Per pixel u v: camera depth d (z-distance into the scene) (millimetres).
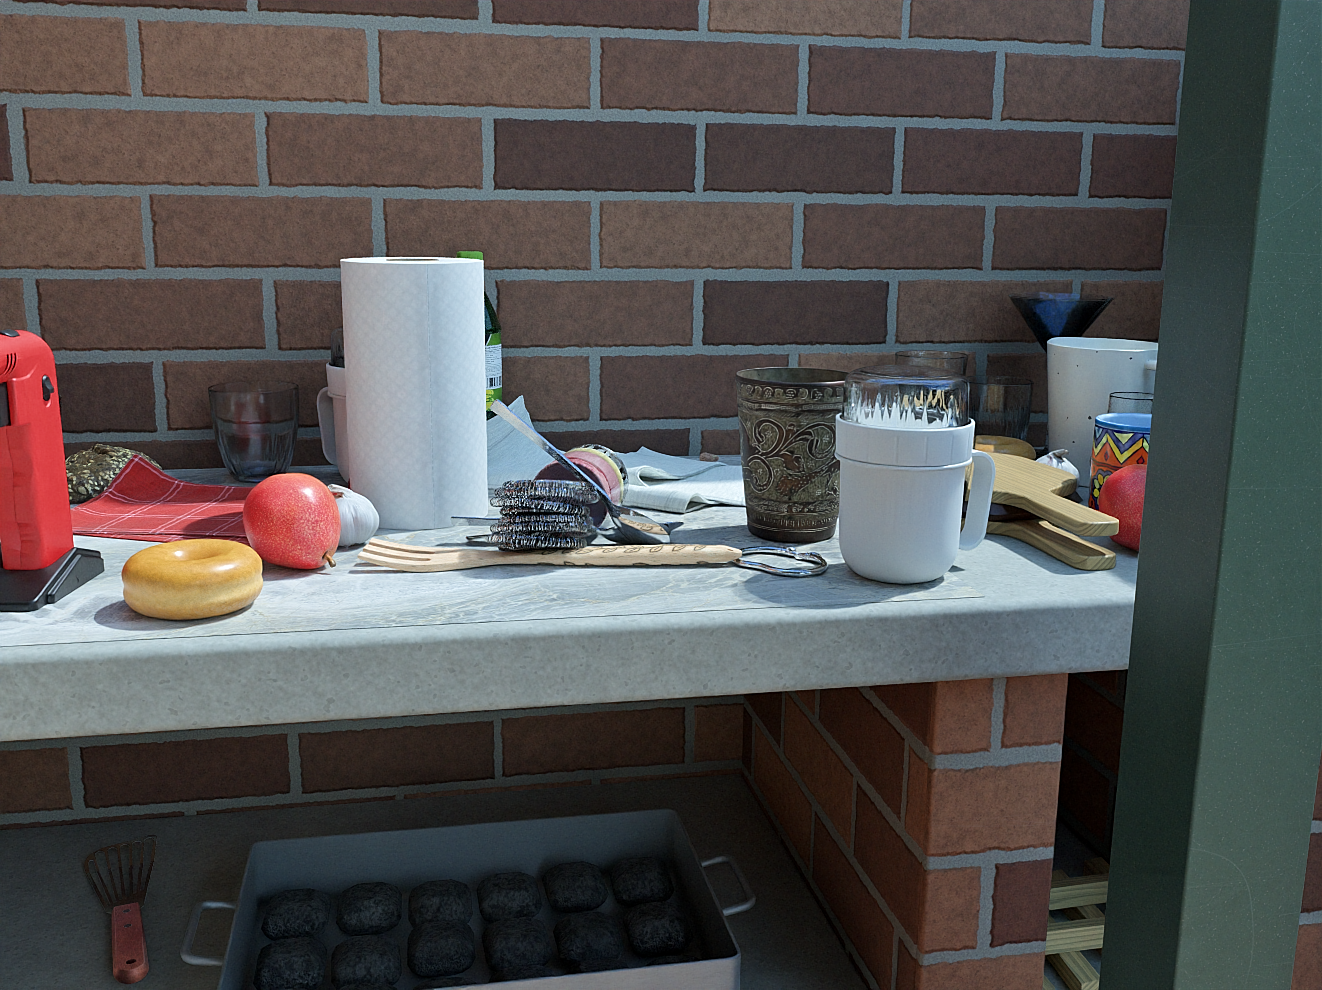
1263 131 632
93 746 1445
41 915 1270
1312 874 1108
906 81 1469
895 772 1090
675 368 1486
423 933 1175
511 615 914
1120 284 1575
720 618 920
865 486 980
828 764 1267
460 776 1540
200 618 892
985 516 1045
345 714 877
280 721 870
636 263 1452
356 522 1072
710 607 938
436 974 1160
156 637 859
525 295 1435
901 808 1079
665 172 1437
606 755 1571
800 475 1098
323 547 1002
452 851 1308
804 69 1443
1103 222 1553
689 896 1280
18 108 1295
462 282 1124
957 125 1492
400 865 1300
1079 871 1381
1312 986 1134
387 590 969
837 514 1137
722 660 924
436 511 1147
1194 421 695
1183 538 708
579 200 1425
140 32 1303
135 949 1179
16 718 834
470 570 1024
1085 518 1053
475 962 1195
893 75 1465
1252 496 673
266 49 1329
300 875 1281
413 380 1118
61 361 1353
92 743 1444
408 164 1381
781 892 1331
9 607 906
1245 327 651
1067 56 1501
